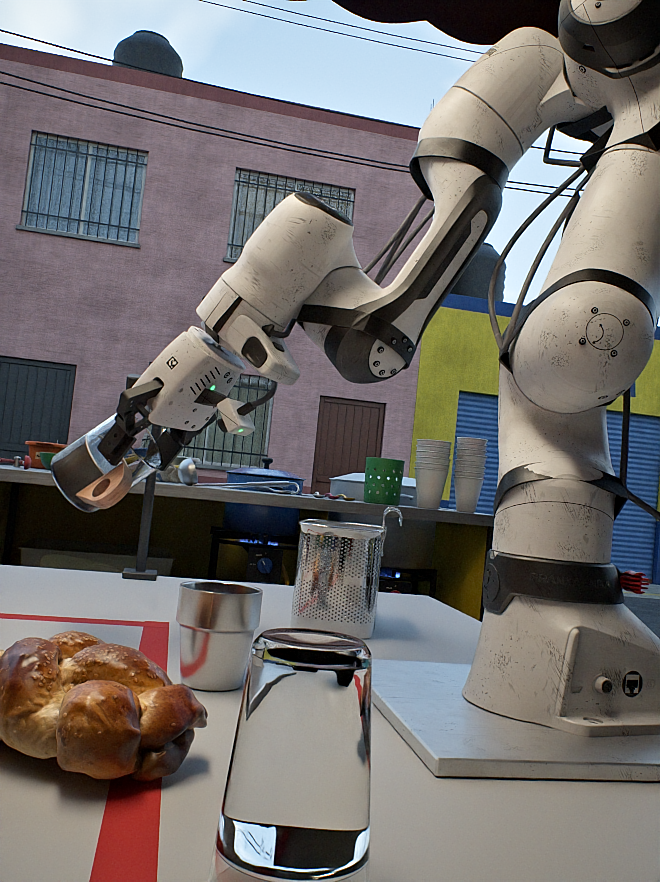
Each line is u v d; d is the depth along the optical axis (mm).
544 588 692
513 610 707
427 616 1303
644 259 699
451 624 1246
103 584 1300
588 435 764
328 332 831
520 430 768
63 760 459
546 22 2019
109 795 474
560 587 689
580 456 727
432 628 1190
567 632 676
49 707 494
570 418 766
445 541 2438
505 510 731
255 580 2095
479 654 735
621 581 735
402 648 1014
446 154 821
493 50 835
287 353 848
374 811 490
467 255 838
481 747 594
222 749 574
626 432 735
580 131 869
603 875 434
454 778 562
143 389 812
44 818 436
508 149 837
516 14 2001
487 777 567
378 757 590
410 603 1438
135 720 484
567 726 657
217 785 506
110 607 1098
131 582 1354
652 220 709
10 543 2385
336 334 819
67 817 440
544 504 703
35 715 488
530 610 698
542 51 816
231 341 811
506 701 689
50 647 534
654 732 676
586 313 637
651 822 517
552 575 691
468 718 669
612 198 722
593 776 584
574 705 675
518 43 822
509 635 705
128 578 1391
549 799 540
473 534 2225
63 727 464
